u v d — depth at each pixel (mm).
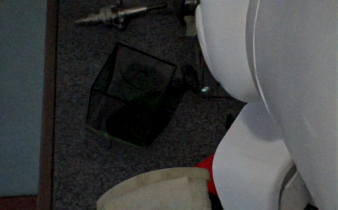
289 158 447
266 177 443
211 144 854
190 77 880
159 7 976
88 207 771
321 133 89
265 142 458
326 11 93
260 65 170
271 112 173
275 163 445
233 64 326
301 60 102
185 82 901
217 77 341
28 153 1509
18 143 1482
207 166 797
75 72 915
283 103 122
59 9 1000
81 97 885
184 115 883
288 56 117
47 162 808
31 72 1345
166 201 592
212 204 792
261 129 467
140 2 1031
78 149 826
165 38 981
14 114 1419
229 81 333
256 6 185
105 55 944
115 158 823
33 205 1627
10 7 1230
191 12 1000
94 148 830
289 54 116
